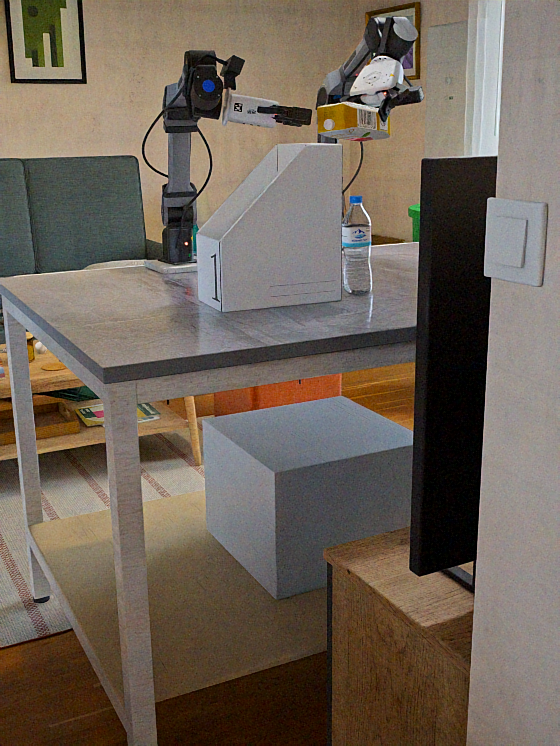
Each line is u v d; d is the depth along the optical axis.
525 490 0.911
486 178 1.106
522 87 0.836
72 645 2.155
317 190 1.729
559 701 0.909
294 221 1.725
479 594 1.004
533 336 0.870
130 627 1.472
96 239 4.810
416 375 1.154
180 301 1.825
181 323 1.621
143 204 5.081
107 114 4.866
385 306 1.746
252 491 1.931
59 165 4.697
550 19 0.794
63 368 2.997
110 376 1.341
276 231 1.715
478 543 0.993
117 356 1.395
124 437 1.386
